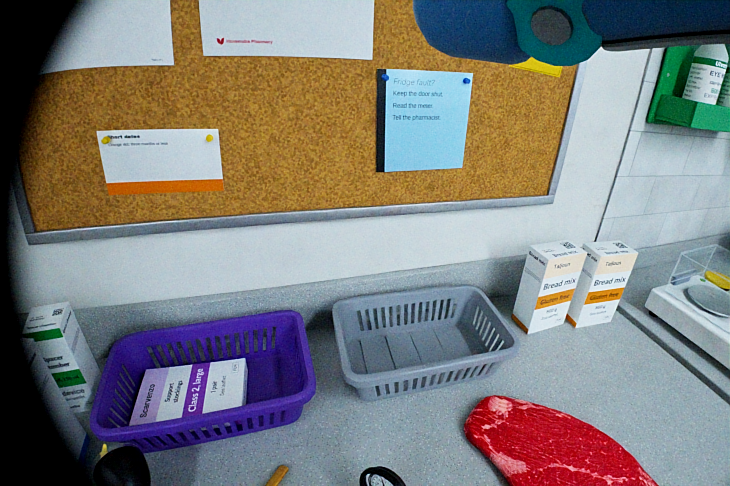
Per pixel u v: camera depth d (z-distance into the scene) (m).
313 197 0.542
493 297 0.775
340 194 0.556
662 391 0.573
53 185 0.400
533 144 0.645
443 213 0.654
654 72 0.678
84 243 0.455
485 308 0.636
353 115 0.510
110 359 0.433
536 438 0.468
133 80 0.391
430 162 0.584
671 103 0.674
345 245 0.611
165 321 0.531
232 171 0.483
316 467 0.423
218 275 0.552
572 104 0.629
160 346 0.546
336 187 0.548
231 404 0.453
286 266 0.589
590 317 0.707
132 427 0.357
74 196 0.417
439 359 0.603
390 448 0.457
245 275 0.569
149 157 0.435
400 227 0.635
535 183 0.687
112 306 0.502
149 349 0.541
